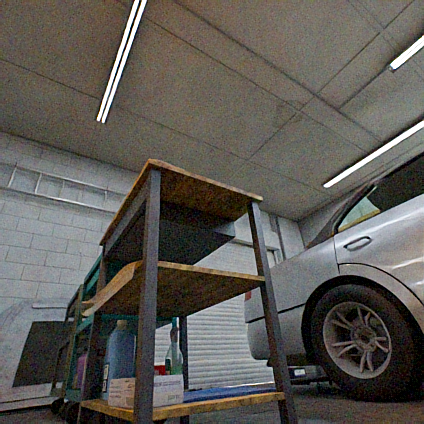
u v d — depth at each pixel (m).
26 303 2.976
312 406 1.492
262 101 3.678
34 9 2.600
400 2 2.745
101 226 3.961
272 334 0.883
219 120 3.915
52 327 2.977
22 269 3.177
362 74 3.417
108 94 3.387
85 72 3.168
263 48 3.062
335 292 1.795
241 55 3.115
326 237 2.032
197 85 3.411
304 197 5.861
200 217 1.175
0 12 2.601
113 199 4.277
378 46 3.122
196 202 1.137
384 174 1.924
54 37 2.823
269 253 5.661
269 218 6.262
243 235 5.221
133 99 3.523
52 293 3.228
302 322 1.966
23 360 2.656
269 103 3.713
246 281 0.956
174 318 1.506
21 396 2.463
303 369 4.245
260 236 1.067
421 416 1.040
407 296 1.422
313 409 1.392
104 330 1.632
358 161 4.875
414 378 1.375
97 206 4.071
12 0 2.526
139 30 2.756
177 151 4.407
